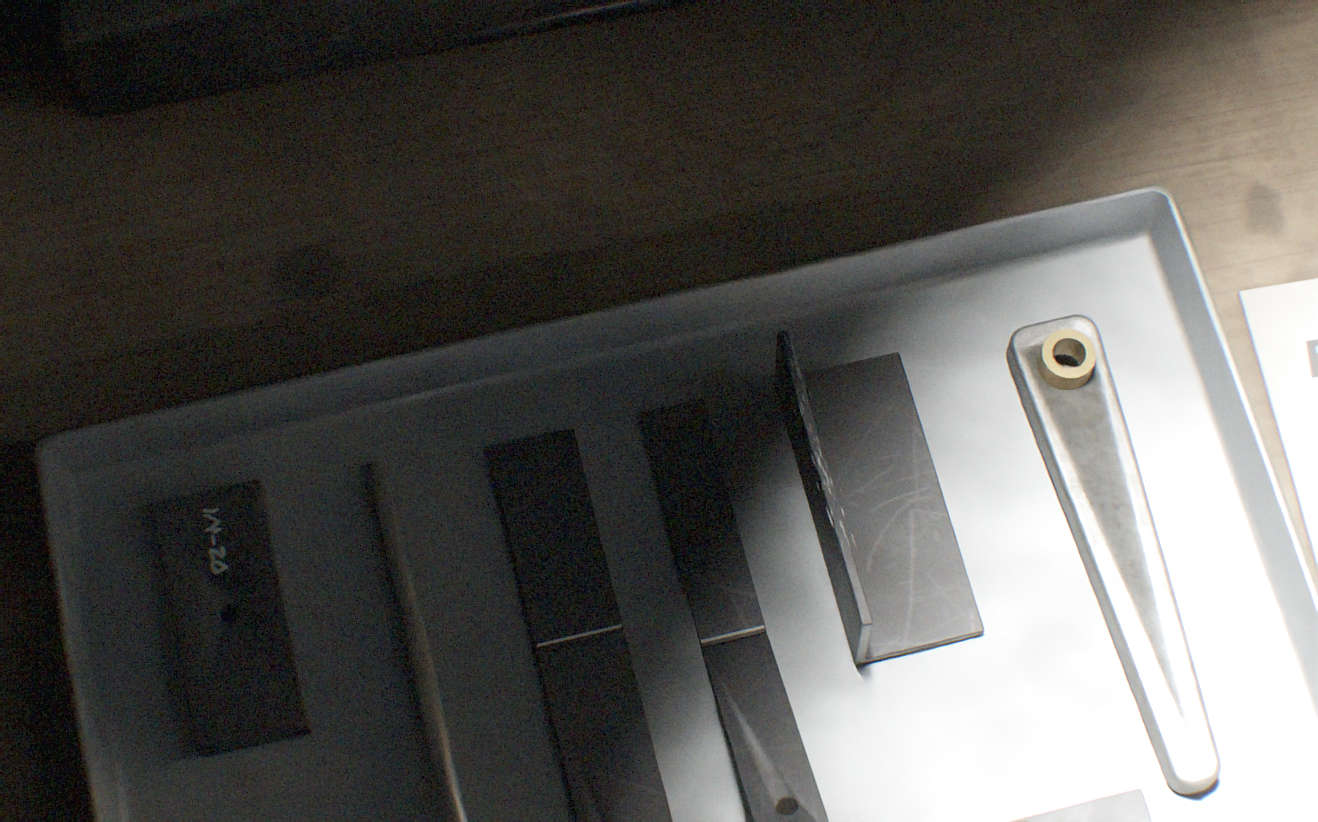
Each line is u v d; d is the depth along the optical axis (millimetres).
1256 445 673
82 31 711
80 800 671
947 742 669
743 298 705
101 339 727
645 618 685
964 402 709
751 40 763
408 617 680
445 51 764
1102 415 692
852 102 753
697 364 716
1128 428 704
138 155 752
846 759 668
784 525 695
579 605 685
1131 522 679
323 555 695
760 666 671
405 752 671
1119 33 761
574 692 675
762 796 638
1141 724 669
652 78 758
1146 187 705
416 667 674
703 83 757
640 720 671
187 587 681
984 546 691
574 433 705
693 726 672
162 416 685
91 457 698
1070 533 692
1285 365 711
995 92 753
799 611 685
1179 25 762
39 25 767
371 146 751
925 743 669
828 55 760
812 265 698
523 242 737
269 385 687
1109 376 697
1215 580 685
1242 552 688
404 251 736
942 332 718
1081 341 692
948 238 701
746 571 687
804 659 679
